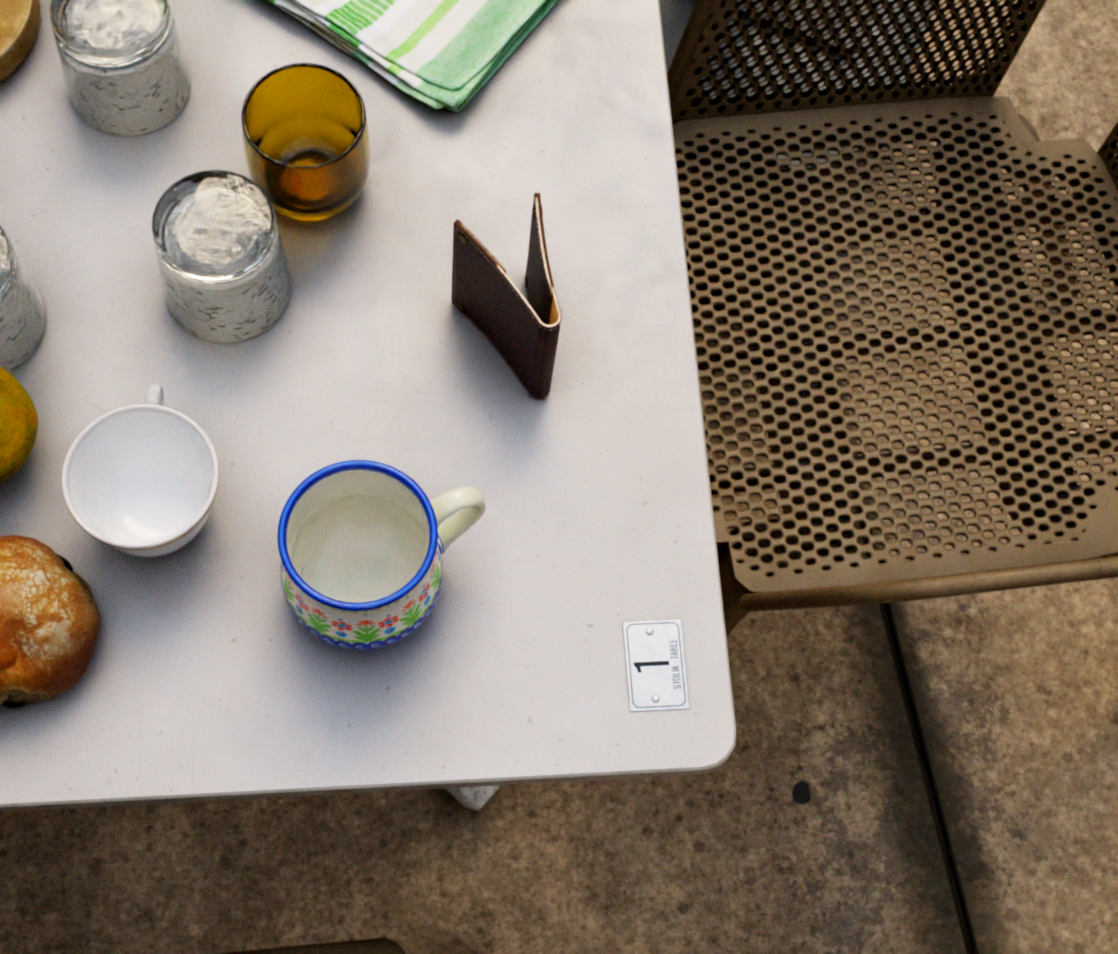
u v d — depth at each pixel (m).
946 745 1.848
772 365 1.505
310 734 1.066
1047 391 1.504
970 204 1.565
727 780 1.821
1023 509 1.508
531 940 1.752
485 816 1.793
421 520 1.035
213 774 1.054
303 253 1.182
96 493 1.086
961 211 1.569
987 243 1.561
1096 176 1.581
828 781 1.827
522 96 1.236
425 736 1.070
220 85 1.224
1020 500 1.466
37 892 1.739
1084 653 1.893
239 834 1.771
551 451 1.142
